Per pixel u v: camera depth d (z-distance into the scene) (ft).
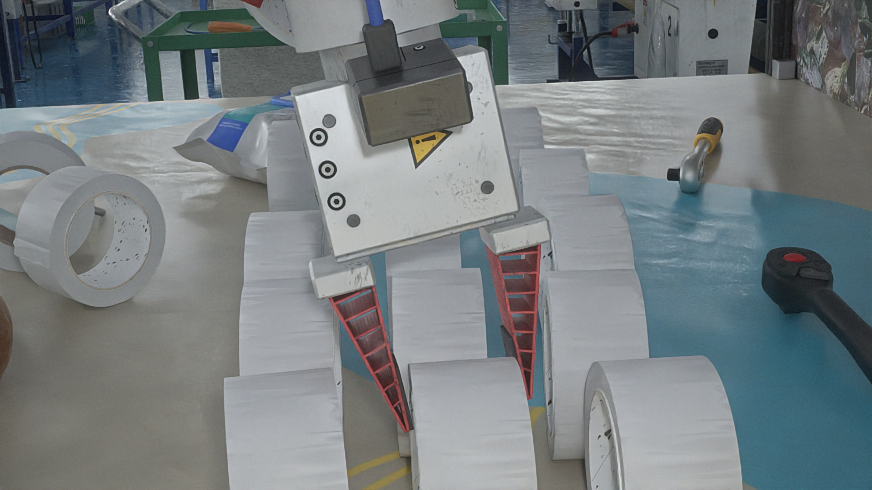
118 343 2.921
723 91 5.655
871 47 4.944
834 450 2.261
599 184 4.150
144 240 3.249
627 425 1.704
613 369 1.799
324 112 1.750
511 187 1.810
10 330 2.693
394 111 1.499
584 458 2.206
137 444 2.400
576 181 3.049
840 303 2.664
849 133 4.734
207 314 3.088
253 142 4.238
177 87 23.651
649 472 1.678
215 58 23.988
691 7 10.378
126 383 2.690
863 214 3.692
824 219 3.659
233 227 3.828
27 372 2.772
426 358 2.122
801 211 3.749
